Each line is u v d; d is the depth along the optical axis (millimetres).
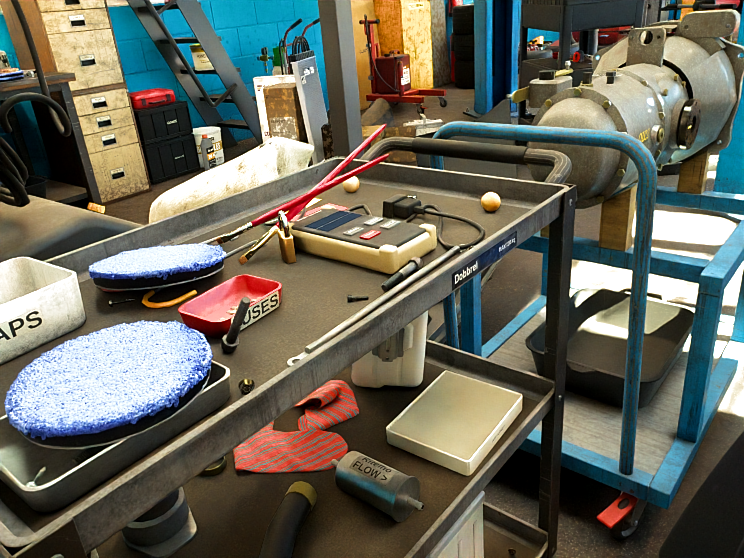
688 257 1279
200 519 859
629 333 1126
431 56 6705
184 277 703
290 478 917
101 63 3765
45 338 649
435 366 1153
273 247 853
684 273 1266
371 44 6018
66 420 451
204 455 456
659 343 1713
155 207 2095
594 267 2570
